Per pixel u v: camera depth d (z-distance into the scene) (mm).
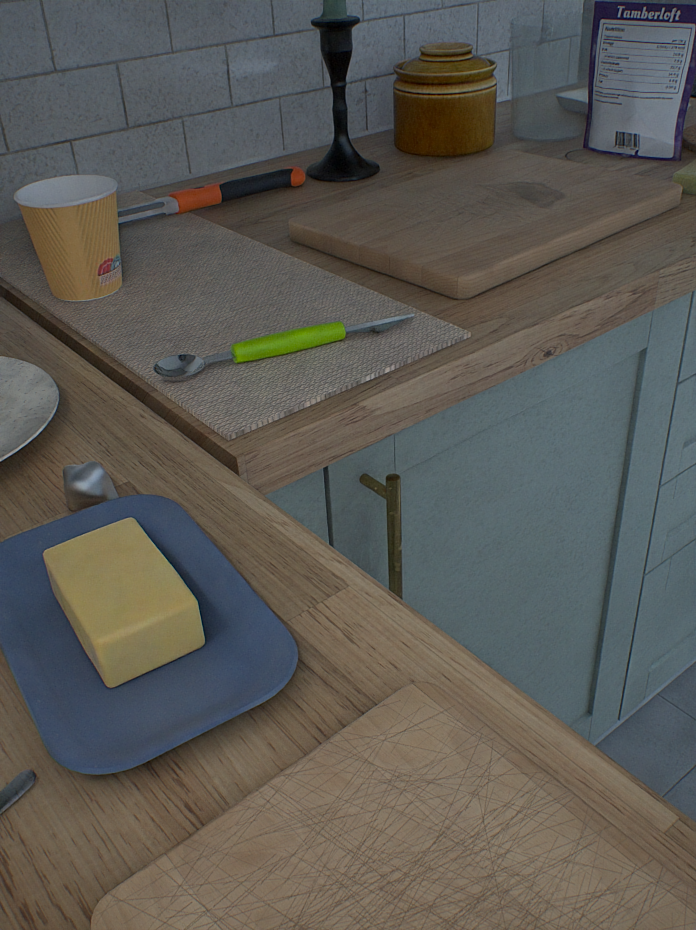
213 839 339
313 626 455
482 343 717
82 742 390
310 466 640
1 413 640
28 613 464
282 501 693
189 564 490
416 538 838
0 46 960
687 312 970
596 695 1244
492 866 324
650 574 1192
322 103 1246
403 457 765
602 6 1097
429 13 1298
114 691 416
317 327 707
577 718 1255
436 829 338
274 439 609
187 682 419
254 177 1070
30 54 983
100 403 664
